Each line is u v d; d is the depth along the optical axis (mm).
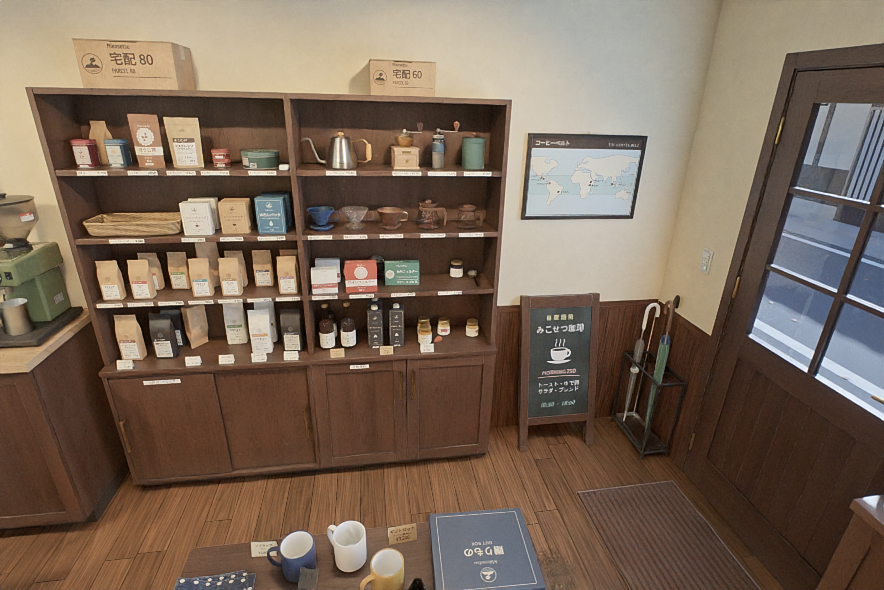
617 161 2329
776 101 1855
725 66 2128
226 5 1824
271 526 2146
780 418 1918
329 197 2166
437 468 2524
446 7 1955
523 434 2635
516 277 2497
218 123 1971
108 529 2097
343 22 1914
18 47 1761
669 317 2412
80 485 2017
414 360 2248
